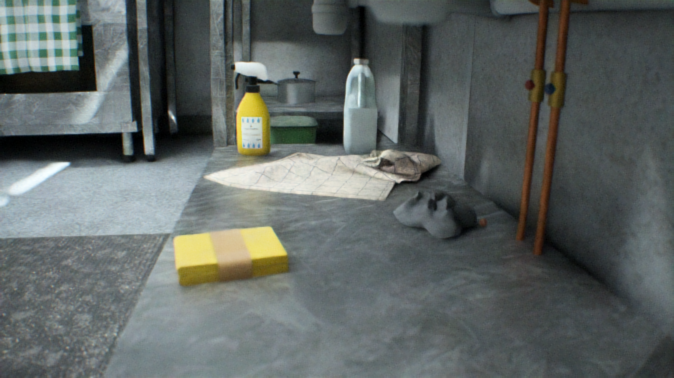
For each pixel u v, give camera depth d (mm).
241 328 529
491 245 797
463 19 1209
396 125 1919
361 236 810
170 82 2308
